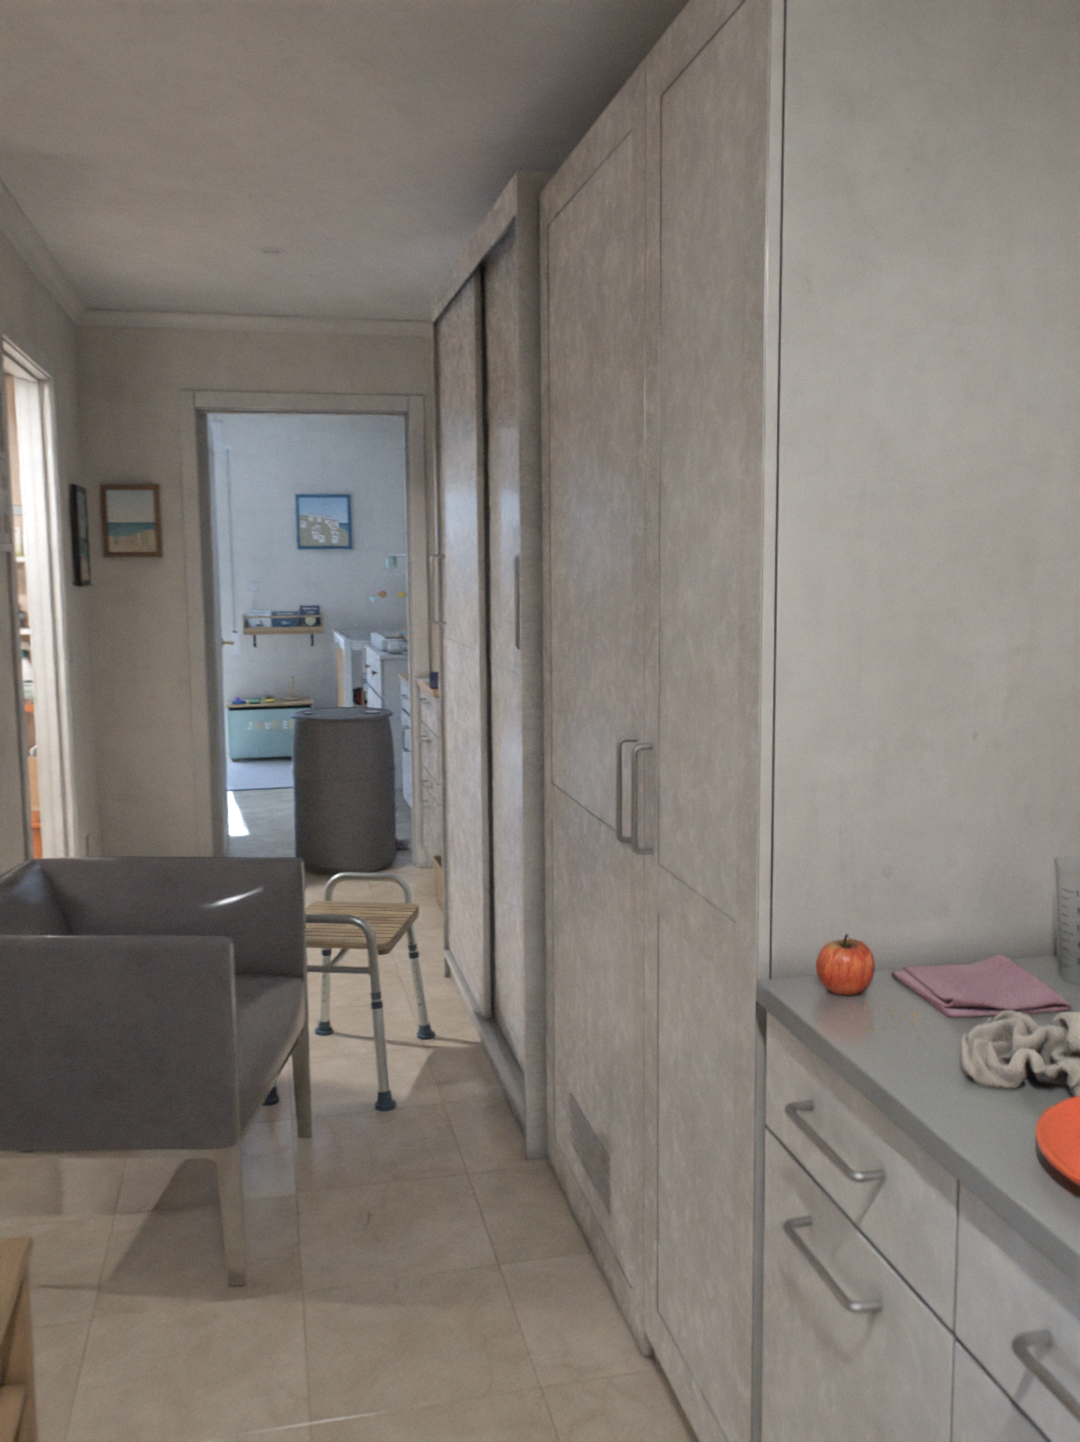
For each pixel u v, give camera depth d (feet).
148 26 8.247
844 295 5.310
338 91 9.406
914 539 5.512
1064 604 5.711
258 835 22.017
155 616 18.350
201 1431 7.023
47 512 15.266
